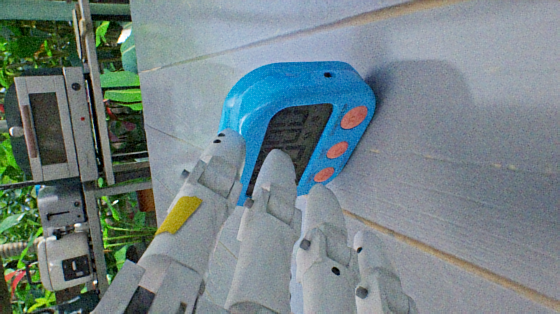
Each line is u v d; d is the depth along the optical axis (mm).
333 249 108
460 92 138
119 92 3088
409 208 168
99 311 54
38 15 2009
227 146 118
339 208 130
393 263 121
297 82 145
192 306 65
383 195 181
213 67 361
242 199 182
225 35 324
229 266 405
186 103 462
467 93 136
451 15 137
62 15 2061
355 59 185
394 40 162
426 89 151
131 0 686
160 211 733
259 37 270
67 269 1729
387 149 174
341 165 199
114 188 1771
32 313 1763
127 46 3145
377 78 174
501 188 130
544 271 121
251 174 169
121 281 59
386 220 182
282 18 239
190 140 470
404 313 106
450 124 143
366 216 194
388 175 176
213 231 85
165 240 75
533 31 114
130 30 3371
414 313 106
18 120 1592
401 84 162
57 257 1731
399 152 168
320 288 93
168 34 491
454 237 149
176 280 68
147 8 579
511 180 126
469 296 147
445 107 144
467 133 138
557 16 108
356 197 199
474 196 139
